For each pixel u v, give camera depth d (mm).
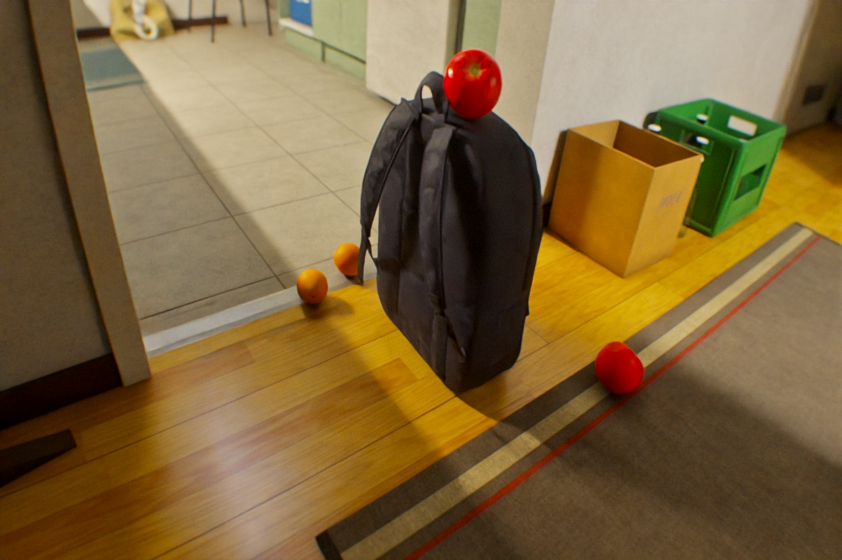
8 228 639
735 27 1634
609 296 1157
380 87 2161
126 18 2931
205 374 872
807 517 707
